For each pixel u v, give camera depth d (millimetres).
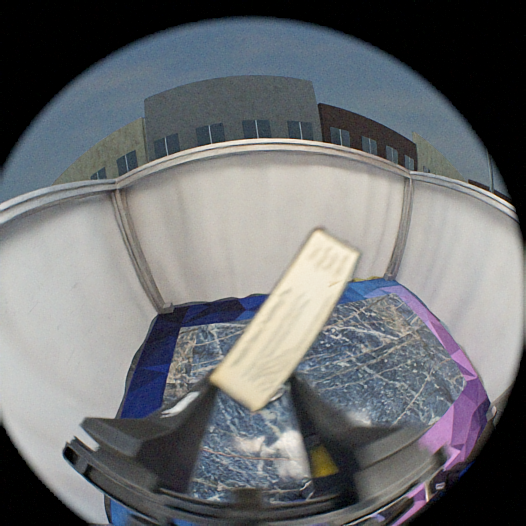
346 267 80
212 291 702
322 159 415
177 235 562
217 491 171
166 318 663
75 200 227
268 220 550
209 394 78
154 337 573
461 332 264
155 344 543
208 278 661
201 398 68
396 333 434
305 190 498
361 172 437
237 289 704
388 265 695
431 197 326
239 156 412
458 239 249
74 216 238
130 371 1319
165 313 694
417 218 452
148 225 508
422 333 393
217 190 482
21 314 94
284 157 425
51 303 187
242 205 515
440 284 392
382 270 715
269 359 76
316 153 386
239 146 360
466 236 205
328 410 55
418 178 324
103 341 362
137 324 538
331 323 537
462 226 210
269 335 78
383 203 502
